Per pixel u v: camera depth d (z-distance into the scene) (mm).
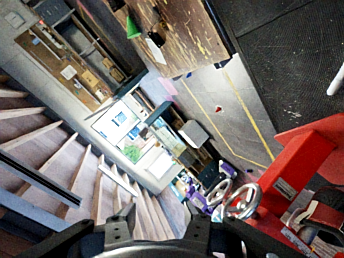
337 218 330
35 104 4792
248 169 3505
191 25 528
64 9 4179
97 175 4291
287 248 71
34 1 4419
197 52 610
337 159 489
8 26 4323
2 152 1989
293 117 509
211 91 2251
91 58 5185
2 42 4342
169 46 725
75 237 87
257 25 383
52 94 4984
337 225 324
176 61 780
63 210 2153
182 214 5513
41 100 4910
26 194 2138
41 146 3336
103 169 4276
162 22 612
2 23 4266
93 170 4471
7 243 1536
